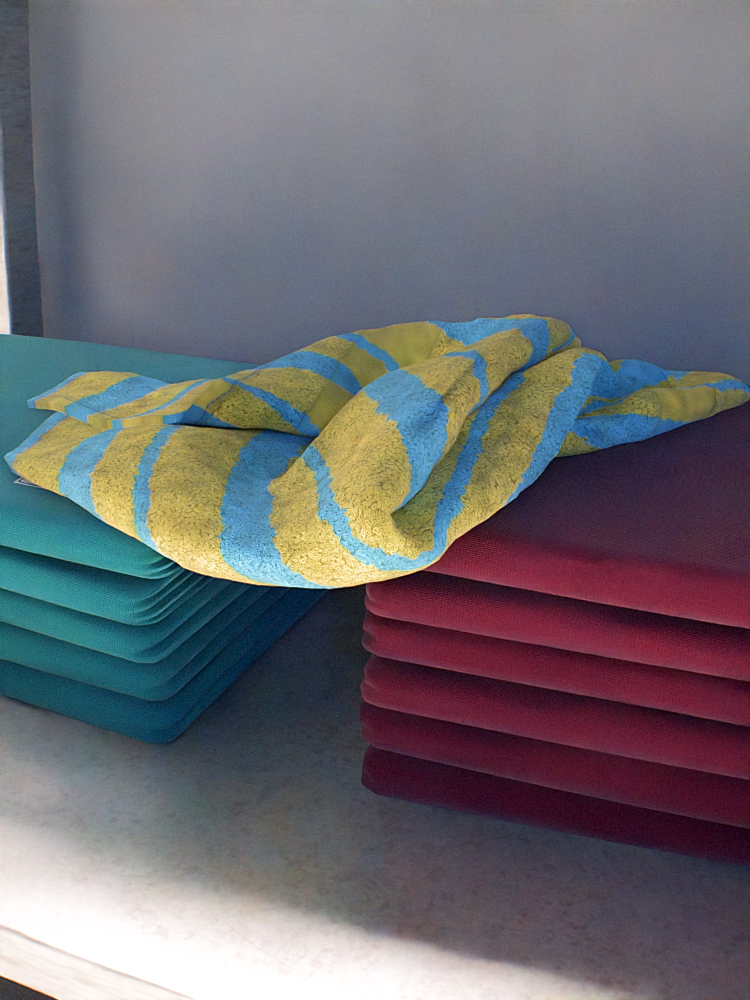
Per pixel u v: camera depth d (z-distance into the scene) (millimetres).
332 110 712
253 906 381
